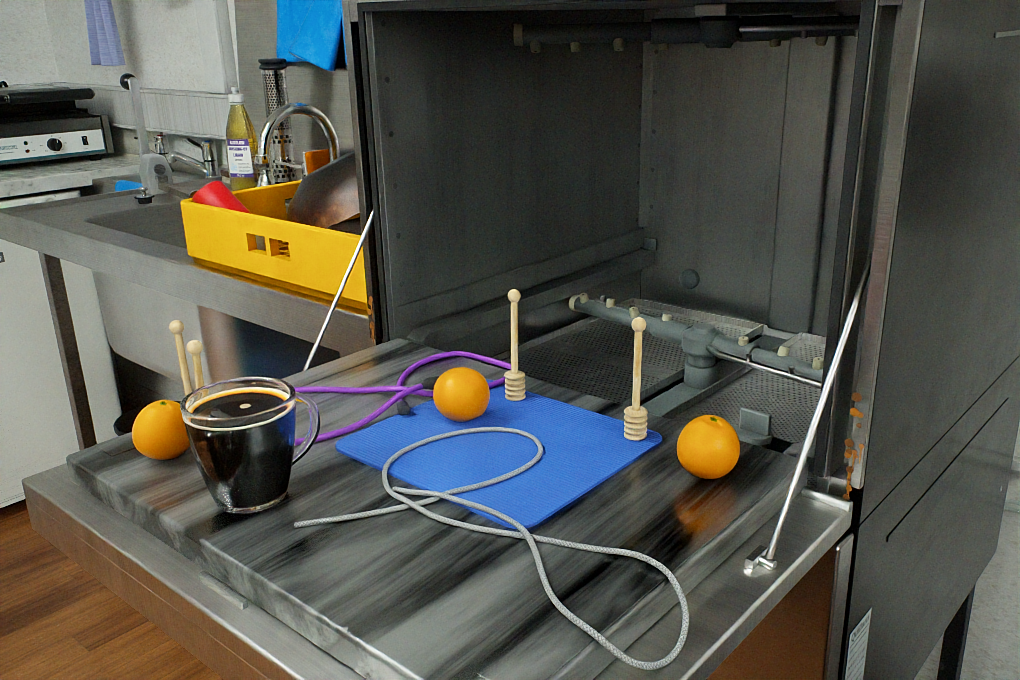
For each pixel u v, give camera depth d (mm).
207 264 1426
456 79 1058
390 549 631
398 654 526
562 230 1274
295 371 1729
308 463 759
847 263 671
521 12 1119
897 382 731
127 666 1879
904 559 867
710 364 1100
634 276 1444
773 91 1230
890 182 635
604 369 1172
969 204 782
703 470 697
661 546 626
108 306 1844
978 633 1354
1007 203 883
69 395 1977
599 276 1321
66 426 2508
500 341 1220
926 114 648
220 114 2234
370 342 1160
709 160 1322
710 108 1298
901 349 721
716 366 1104
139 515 710
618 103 1313
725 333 1295
